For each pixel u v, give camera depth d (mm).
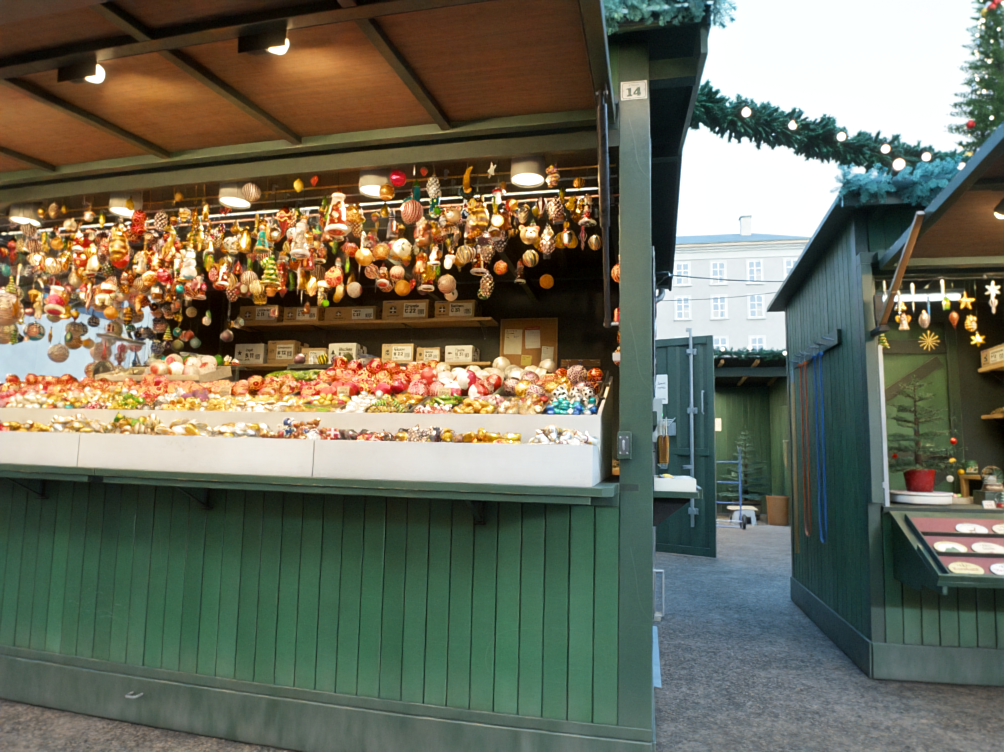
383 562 2014
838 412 3288
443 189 2574
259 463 1877
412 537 2003
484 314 4637
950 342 4242
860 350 2932
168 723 2089
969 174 2022
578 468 1672
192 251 2387
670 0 1858
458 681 1913
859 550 2946
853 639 2970
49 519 2318
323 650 2018
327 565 2053
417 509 2011
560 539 1903
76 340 3598
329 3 1379
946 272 2886
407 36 1533
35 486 2352
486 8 1417
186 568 2163
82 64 1576
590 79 1756
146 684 2125
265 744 2005
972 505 2918
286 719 2000
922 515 2719
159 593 2176
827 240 3383
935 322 4297
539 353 4499
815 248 3497
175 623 2147
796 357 4116
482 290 2561
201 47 1567
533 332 4528
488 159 2298
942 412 4215
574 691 1837
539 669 1867
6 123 1992
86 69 1573
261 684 2042
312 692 2000
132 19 1421
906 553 2633
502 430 1991
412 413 2064
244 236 2624
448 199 2676
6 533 2354
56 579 2278
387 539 2021
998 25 14633
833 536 3363
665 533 6270
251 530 2128
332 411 2167
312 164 2259
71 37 1500
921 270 2912
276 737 2000
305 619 2046
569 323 4491
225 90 1758
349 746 1944
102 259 3116
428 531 1996
